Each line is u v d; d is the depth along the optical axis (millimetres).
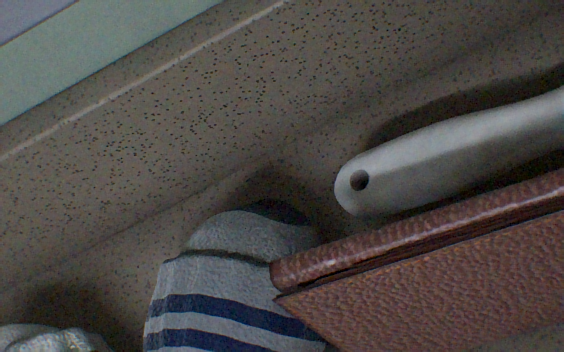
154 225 674
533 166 593
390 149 586
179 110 614
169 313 574
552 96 562
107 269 677
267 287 564
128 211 668
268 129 641
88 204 655
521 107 567
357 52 611
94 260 682
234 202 658
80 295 678
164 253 665
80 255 688
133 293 664
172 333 571
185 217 667
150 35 597
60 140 611
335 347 603
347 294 514
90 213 662
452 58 631
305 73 614
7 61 588
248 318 561
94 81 603
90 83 604
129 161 635
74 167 629
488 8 607
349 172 592
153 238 671
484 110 577
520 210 483
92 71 607
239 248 576
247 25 579
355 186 596
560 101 559
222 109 621
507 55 621
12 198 637
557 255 503
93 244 684
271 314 561
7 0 99
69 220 662
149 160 639
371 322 538
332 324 537
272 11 575
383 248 502
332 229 627
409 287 514
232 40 584
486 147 567
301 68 610
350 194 589
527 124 563
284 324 563
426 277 508
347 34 599
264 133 643
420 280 510
